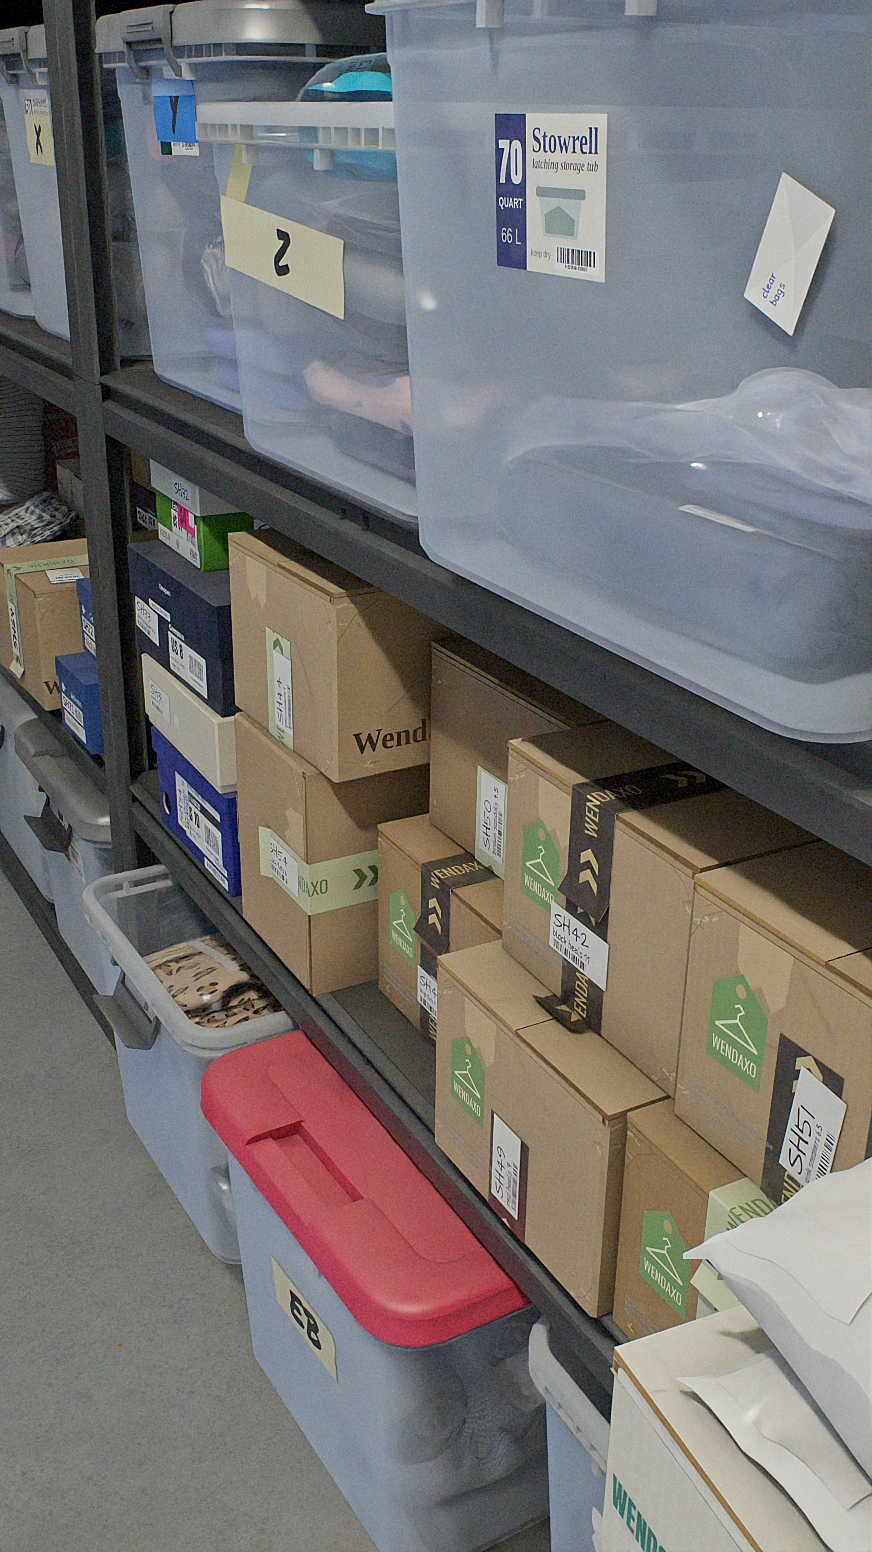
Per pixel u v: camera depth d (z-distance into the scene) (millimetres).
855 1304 415
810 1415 456
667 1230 886
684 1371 496
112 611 1642
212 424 1315
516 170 726
